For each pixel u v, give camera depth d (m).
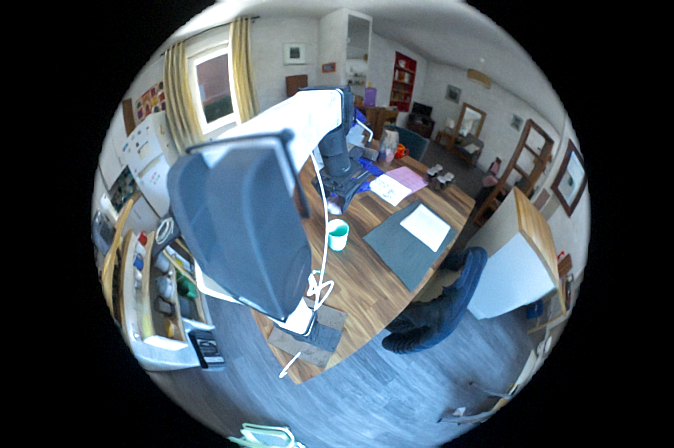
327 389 0.610
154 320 0.281
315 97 0.125
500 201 1.429
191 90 0.795
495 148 2.310
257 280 0.065
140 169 0.528
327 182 0.323
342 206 0.349
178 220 0.066
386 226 0.631
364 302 0.434
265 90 1.481
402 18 0.614
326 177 0.324
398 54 2.089
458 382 0.470
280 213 0.067
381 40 1.540
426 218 0.664
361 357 0.797
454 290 0.401
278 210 0.065
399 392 0.555
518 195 0.644
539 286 0.296
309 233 0.602
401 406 0.448
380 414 0.416
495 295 0.670
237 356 0.680
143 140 0.415
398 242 0.581
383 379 0.659
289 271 0.089
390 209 0.702
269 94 1.561
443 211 0.709
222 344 0.712
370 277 0.490
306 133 0.118
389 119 3.216
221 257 0.086
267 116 0.086
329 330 0.356
